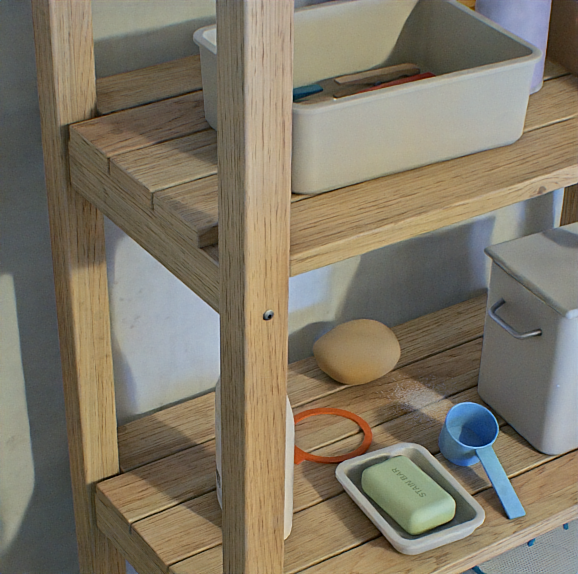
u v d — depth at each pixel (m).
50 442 1.357
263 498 1.048
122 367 1.359
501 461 1.331
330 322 1.479
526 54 1.052
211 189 1.019
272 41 0.849
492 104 1.041
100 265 1.195
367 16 1.128
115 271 1.298
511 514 1.265
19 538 1.397
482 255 1.554
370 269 1.472
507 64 1.022
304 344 1.475
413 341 1.485
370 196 1.012
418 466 1.311
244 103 0.863
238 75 0.858
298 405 1.400
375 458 1.302
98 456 1.301
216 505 1.280
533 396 1.320
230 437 1.026
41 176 1.206
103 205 1.097
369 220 0.986
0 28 1.117
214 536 1.248
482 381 1.390
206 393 1.435
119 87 1.153
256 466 1.027
